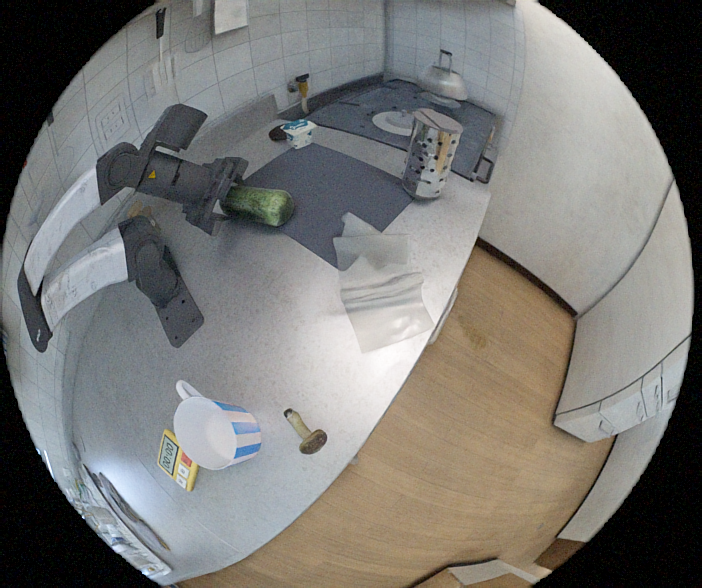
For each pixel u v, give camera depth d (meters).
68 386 0.204
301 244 0.383
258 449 0.251
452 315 1.238
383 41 0.629
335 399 0.289
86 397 0.240
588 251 0.815
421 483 0.877
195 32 0.119
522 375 1.072
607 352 0.625
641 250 0.352
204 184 0.273
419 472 0.907
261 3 0.146
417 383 1.101
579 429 0.679
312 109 0.681
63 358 0.206
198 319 0.323
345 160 0.471
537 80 0.362
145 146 0.175
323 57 0.528
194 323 0.320
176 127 0.189
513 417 0.976
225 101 0.416
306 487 0.237
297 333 0.325
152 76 0.162
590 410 0.559
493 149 0.847
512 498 0.718
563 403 0.875
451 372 1.114
